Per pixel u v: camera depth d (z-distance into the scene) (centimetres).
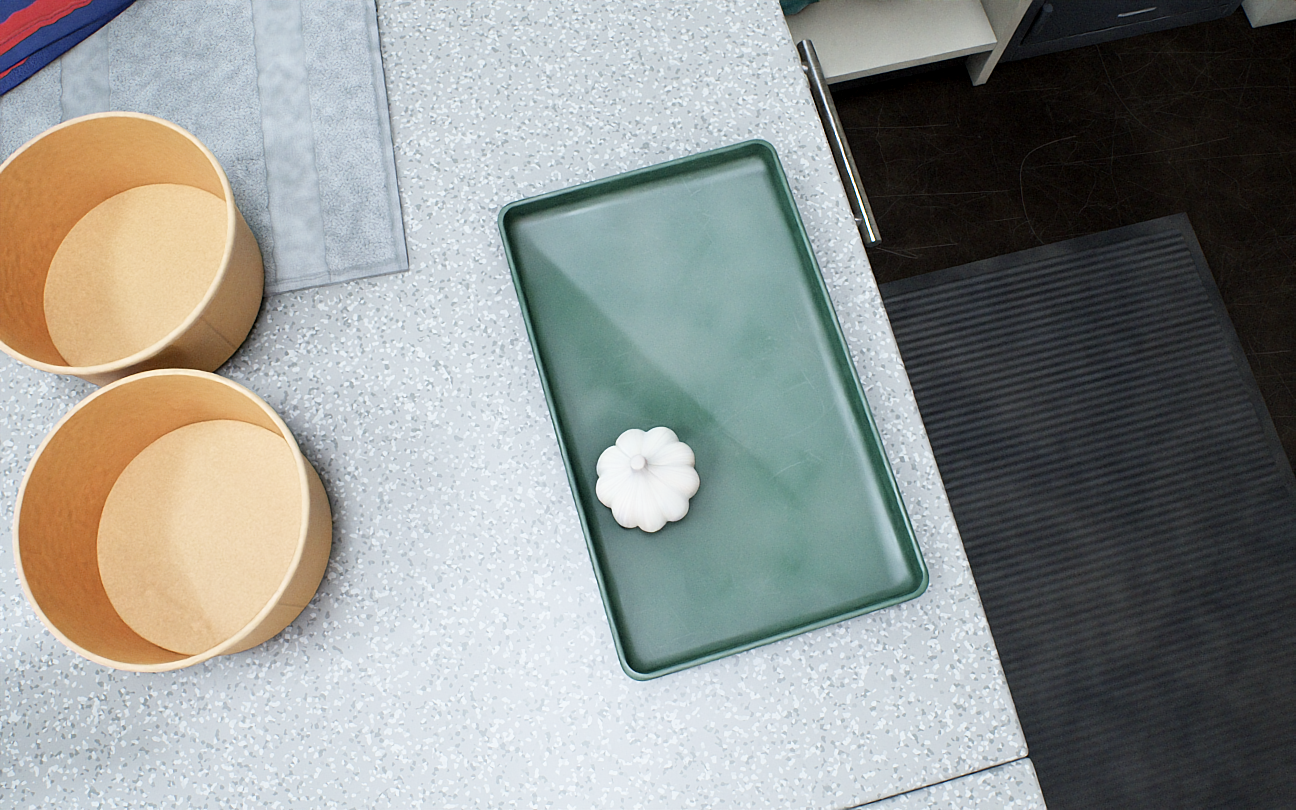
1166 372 150.7
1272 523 144.8
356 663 56.9
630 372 60.9
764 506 58.8
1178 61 165.4
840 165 76.3
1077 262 155.3
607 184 62.5
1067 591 142.3
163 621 56.5
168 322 60.7
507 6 68.0
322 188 64.0
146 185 63.1
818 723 56.2
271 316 62.3
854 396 59.7
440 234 63.7
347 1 67.7
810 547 58.2
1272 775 135.7
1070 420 148.8
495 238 63.6
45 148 57.1
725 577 57.8
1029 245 156.6
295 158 64.6
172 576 57.1
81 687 56.4
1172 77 164.6
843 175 76.1
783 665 57.0
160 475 58.7
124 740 55.7
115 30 67.1
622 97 66.2
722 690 56.6
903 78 164.1
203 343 57.1
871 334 62.1
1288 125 162.5
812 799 55.1
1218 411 149.2
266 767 55.4
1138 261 155.4
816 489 59.1
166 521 58.0
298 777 55.3
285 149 64.8
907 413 60.8
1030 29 155.6
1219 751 136.5
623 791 55.2
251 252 59.7
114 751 55.6
